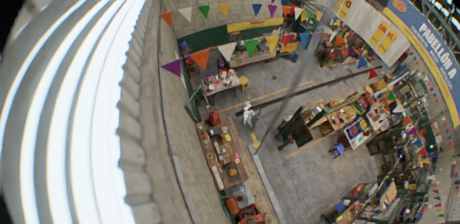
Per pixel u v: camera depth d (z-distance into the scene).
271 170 3.991
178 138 1.541
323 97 4.909
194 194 1.303
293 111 4.680
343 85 5.176
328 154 4.113
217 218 1.672
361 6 1.307
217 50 5.794
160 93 1.384
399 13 0.687
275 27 5.617
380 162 3.865
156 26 1.784
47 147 0.170
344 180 3.758
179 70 1.209
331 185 3.734
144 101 1.035
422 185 2.318
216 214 1.726
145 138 0.919
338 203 3.338
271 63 5.485
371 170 3.789
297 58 5.274
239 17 4.641
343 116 3.597
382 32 1.217
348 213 2.647
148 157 0.868
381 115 3.541
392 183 2.088
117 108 0.733
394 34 1.003
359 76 5.466
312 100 4.850
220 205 2.244
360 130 3.458
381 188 2.377
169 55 2.419
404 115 3.787
